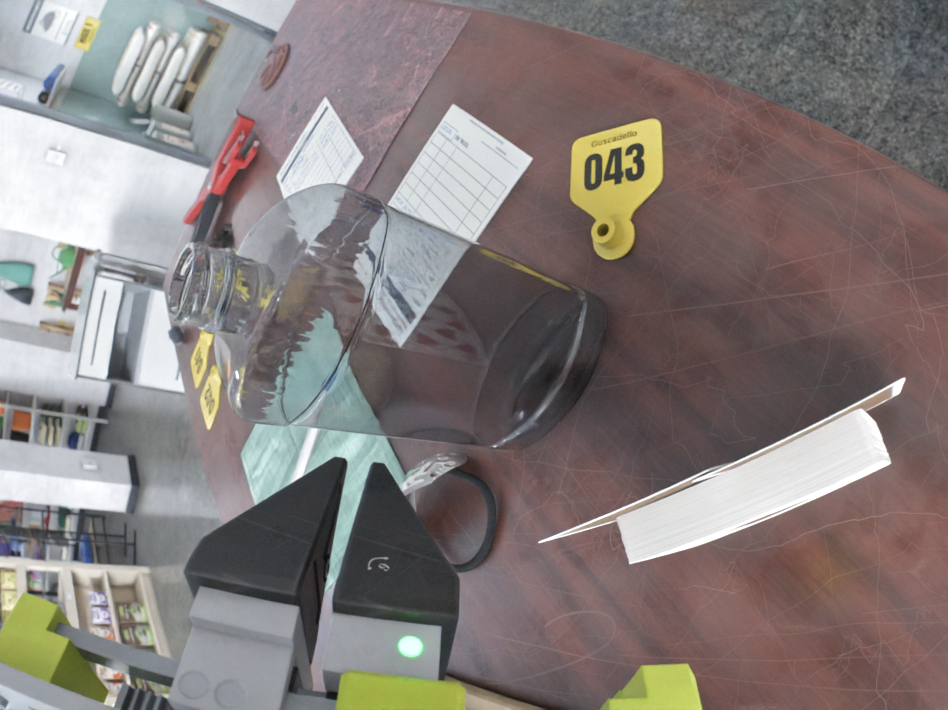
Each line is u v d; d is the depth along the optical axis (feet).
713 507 0.537
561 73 1.064
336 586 0.369
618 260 0.913
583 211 0.977
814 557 0.620
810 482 0.471
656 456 0.812
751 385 0.727
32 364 14.767
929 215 0.567
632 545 0.592
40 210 8.957
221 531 0.397
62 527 18.930
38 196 8.778
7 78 14.082
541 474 0.951
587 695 0.804
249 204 2.109
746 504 0.513
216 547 0.378
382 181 1.441
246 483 1.720
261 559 0.377
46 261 14.258
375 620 0.362
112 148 9.189
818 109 3.350
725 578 0.700
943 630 0.475
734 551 0.700
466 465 1.073
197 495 9.874
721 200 0.795
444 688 0.308
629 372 0.868
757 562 0.674
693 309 0.807
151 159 9.802
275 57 2.261
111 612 10.331
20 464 11.005
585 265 0.957
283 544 0.399
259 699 0.306
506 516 0.987
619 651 0.786
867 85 3.076
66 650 0.324
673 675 0.346
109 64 17.134
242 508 1.721
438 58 1.370
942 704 0.448
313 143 1.774
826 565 0.606
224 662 0.322
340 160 1.610
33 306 14.728
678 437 0.793
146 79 15.915
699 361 0.789
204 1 8.572
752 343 0.735
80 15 15.278
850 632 0.561
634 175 0.904
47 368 15.174
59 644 0.324
